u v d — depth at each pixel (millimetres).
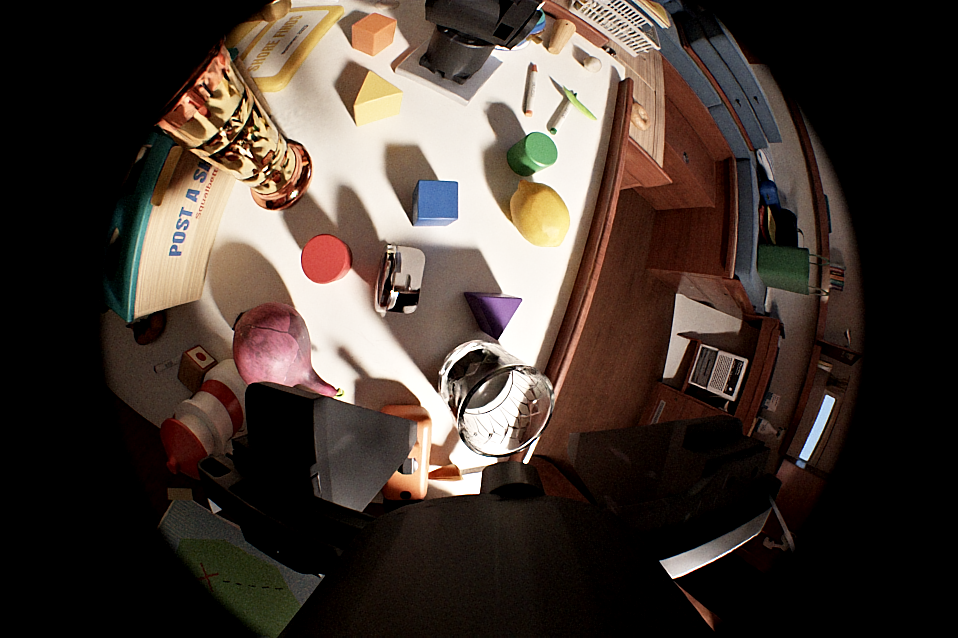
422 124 210
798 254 541
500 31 131
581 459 106
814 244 686
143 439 104
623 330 1386
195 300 154
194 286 145
